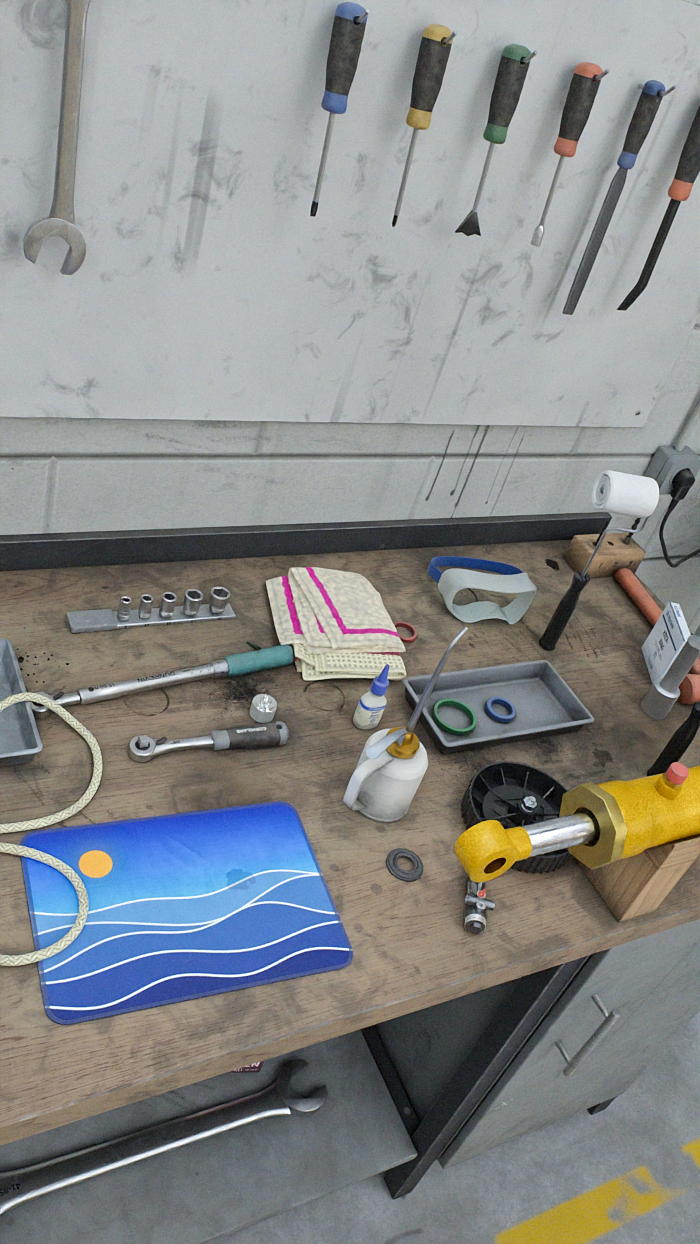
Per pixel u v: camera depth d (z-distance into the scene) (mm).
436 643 1496
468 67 1162
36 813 1072
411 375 1431
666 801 1078
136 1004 935
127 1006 931
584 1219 1800
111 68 1005
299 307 1279
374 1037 1799
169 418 1307
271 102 1094
